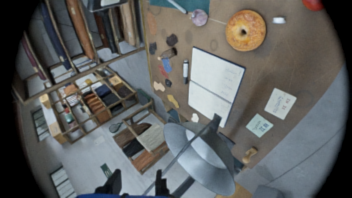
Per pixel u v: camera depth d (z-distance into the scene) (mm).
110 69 4503
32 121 3499
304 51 341
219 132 767
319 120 1111
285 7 324
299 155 1405
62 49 1621
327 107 1019
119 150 3097
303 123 1234
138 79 3487
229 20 416
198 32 556
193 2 502
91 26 2180
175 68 773
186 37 612
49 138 3163
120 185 189
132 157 3003
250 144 651
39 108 3922
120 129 3473
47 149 2960
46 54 1892
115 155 3012
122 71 4033
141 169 2722
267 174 1902
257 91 500
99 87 3975
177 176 2770
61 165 2842
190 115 901
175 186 2638
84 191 2455
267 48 408
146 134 2827
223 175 437
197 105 772
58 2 1670
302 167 1435
